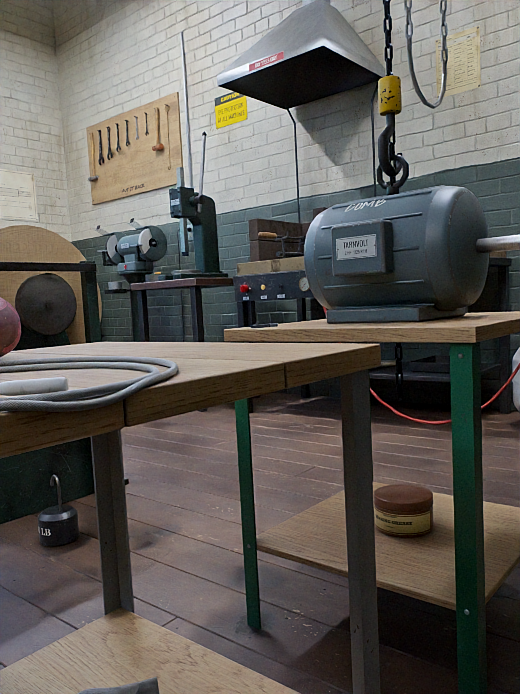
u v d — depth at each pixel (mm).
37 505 1758
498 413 2813
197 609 1152
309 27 2782
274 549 1032
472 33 2797
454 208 914
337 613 1110
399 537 1052
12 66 4681
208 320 4129
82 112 4822
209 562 1358
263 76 3251
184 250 3456
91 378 402
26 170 4783
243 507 1064
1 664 1010
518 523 1088
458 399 786
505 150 2758
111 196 4660
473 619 804
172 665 714
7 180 4660
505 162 2763
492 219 2827
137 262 4052
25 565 1394
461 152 2889
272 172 3642
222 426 2846
